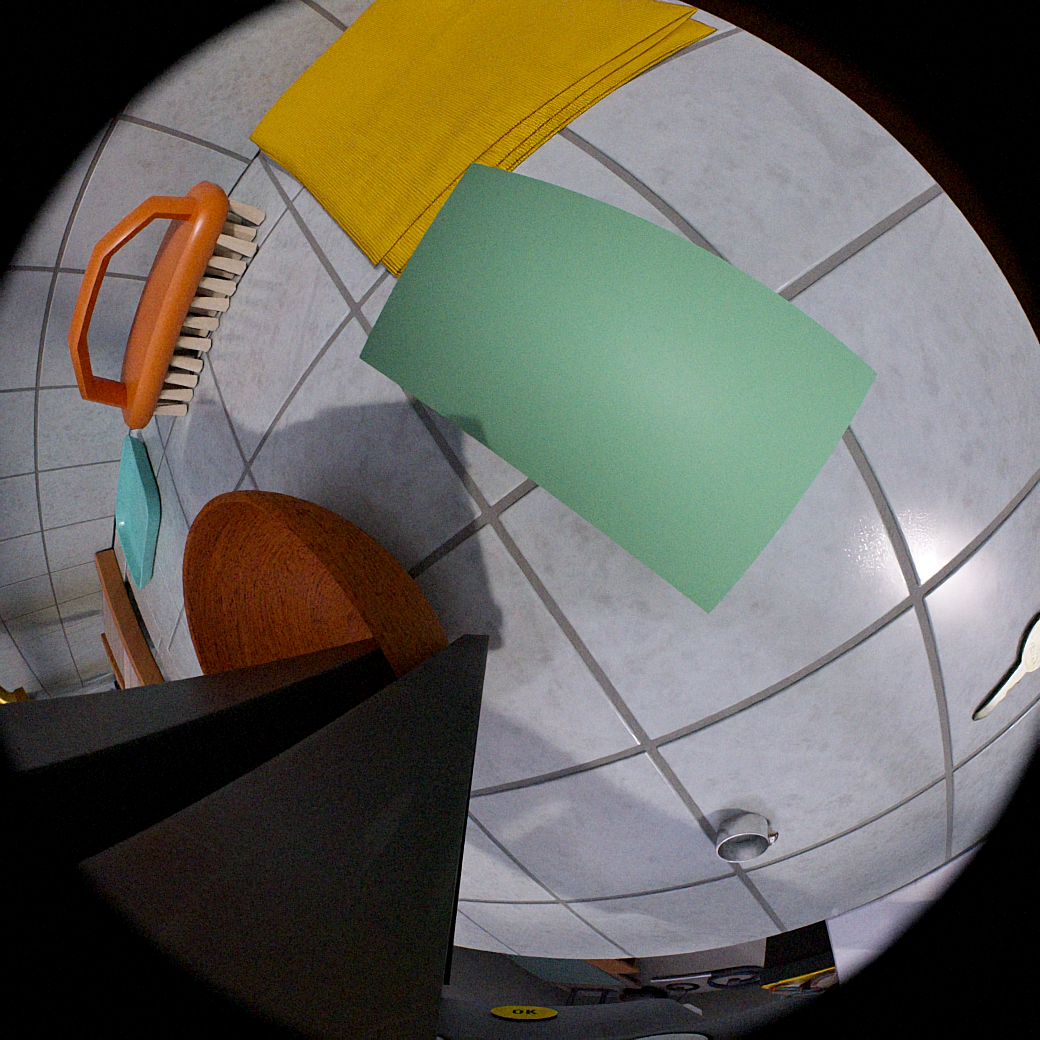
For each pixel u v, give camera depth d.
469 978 1.278
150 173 0.098
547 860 0.139
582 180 0.090
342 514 0.143
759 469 0.060
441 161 0.097
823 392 0.053
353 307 0.128
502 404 0.076
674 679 0.106
